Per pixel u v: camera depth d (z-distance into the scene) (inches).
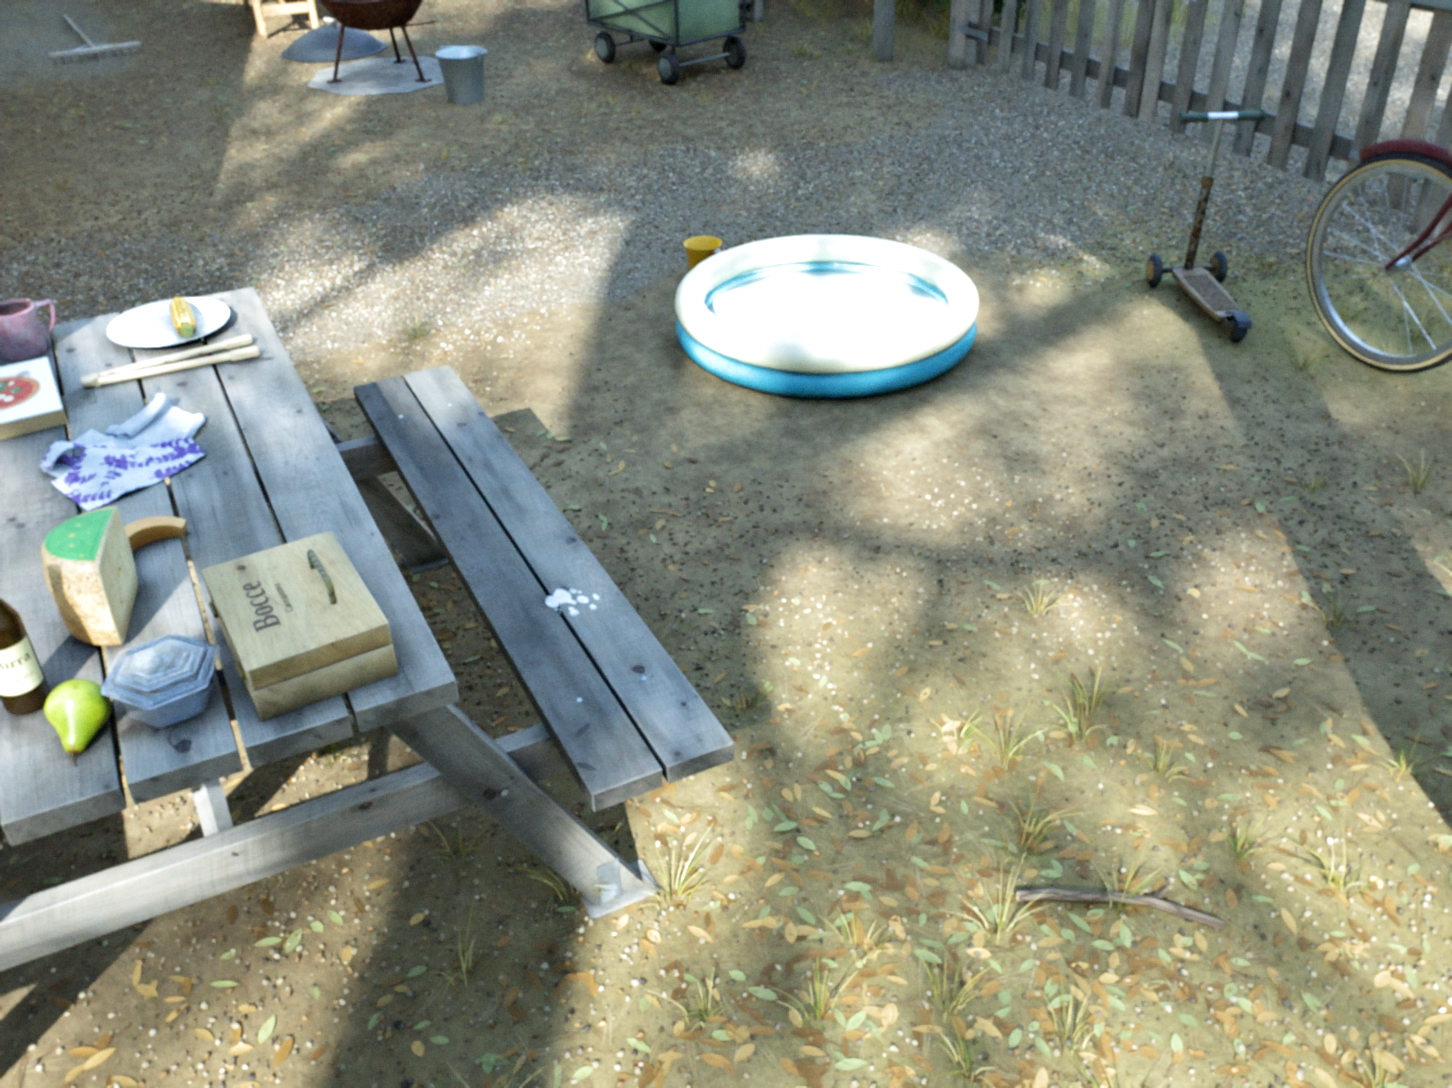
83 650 72.43
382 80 293.37
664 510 137.76
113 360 104.25
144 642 72.91
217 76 301.17
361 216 217.52
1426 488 137.65
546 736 85.27
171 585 77.54
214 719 67.26
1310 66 283.44
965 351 163.74
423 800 82.97
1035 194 218.37
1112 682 108.15
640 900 93.57
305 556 73.49
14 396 96.18
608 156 242.07
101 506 85.36
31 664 66.88
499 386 163.42
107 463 88.43
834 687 112.72
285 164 243.23
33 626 74.43
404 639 72.54
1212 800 100.33
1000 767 103.96
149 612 75.30
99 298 190.65
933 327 157.90
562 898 93.86
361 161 243.23
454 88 273.46
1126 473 141.82
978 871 95.02
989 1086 80.52
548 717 84.48
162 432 93.23
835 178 228.18
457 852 97.93
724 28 284.95
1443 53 184.65
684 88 281.84
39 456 91.24
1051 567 127.03
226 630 69.01
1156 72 234.04
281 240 209.27
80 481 87.51
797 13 342.76
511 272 195.23
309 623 68.17
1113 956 88.44
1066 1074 81.11
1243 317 166.22
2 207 226.43
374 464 120.46
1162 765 103.08
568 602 94.99
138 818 101.58
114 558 73.10
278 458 90.15
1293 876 93.89
